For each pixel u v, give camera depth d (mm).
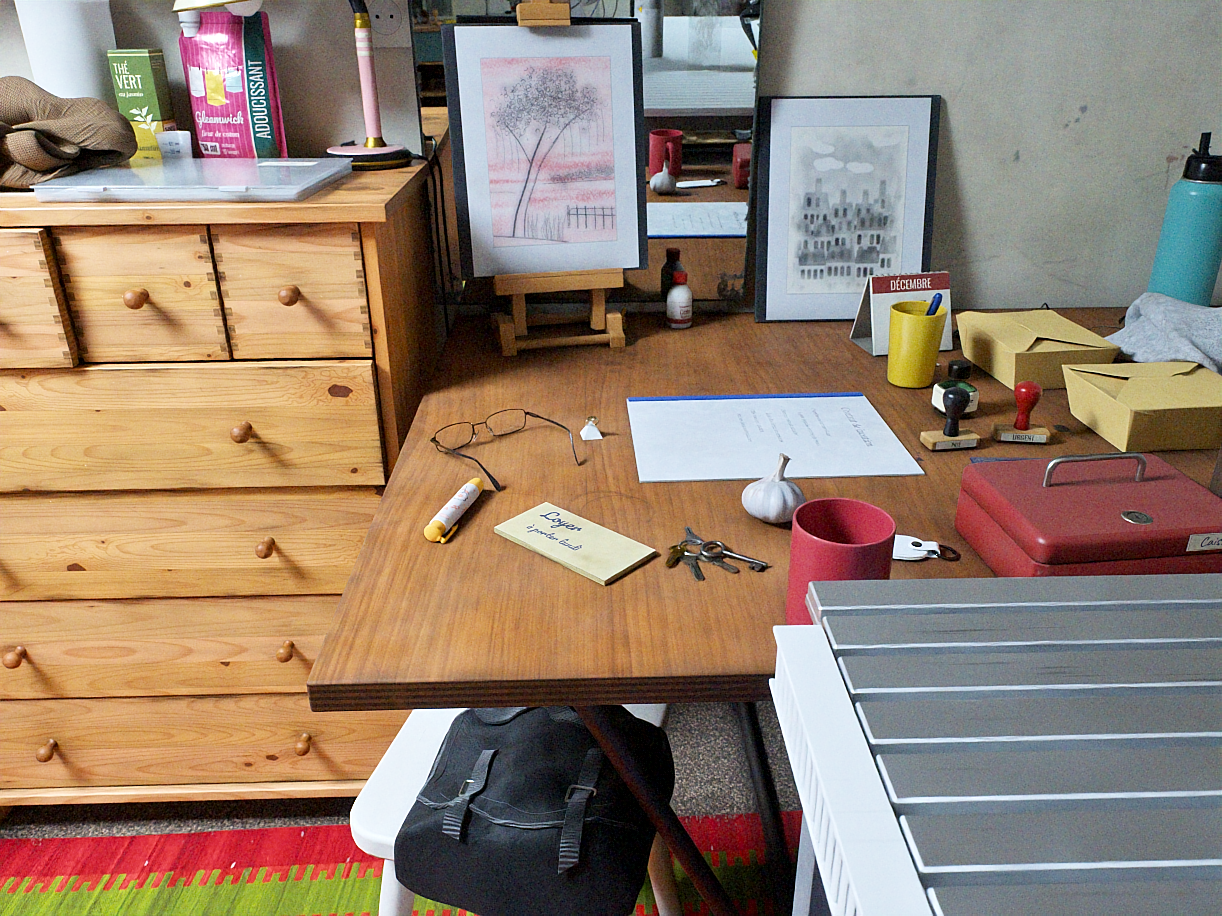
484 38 1342
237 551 1351
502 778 937
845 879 431
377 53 1462
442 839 921
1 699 1458
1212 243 1473
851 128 1514
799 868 722
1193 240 1476
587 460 1103
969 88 1510
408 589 860
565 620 815
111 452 1272
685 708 1835
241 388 1239
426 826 925
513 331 1442
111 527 1329
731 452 1113
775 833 1520
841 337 1509
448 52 1337
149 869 1493
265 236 1173
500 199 1403
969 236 1608
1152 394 1110
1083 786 463
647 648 779
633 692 754
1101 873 423
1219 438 1112
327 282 1199
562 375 1360
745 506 960
